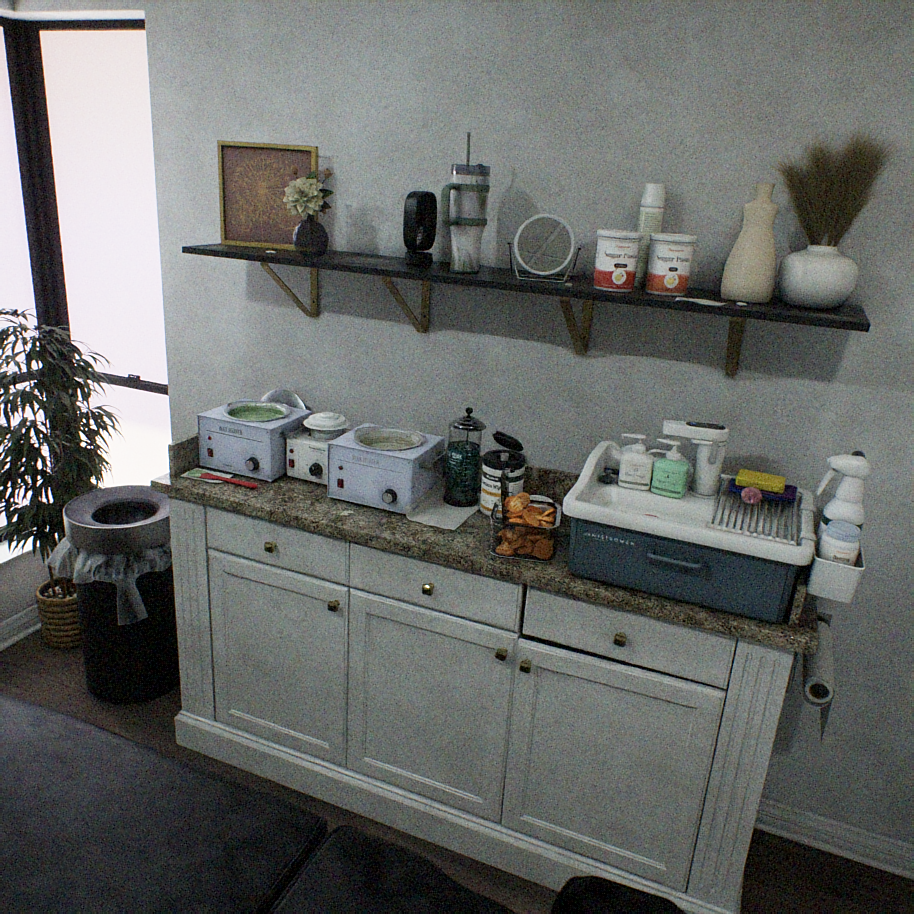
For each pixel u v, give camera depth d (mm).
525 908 2061
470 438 2403
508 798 2109
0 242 2896
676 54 1895
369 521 2086
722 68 1866
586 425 2247
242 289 2571
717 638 1756
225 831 1394
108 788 1470
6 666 2890
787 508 1831
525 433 2328
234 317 2615
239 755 2458
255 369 2642
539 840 2118
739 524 1879
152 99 2498
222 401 2735
